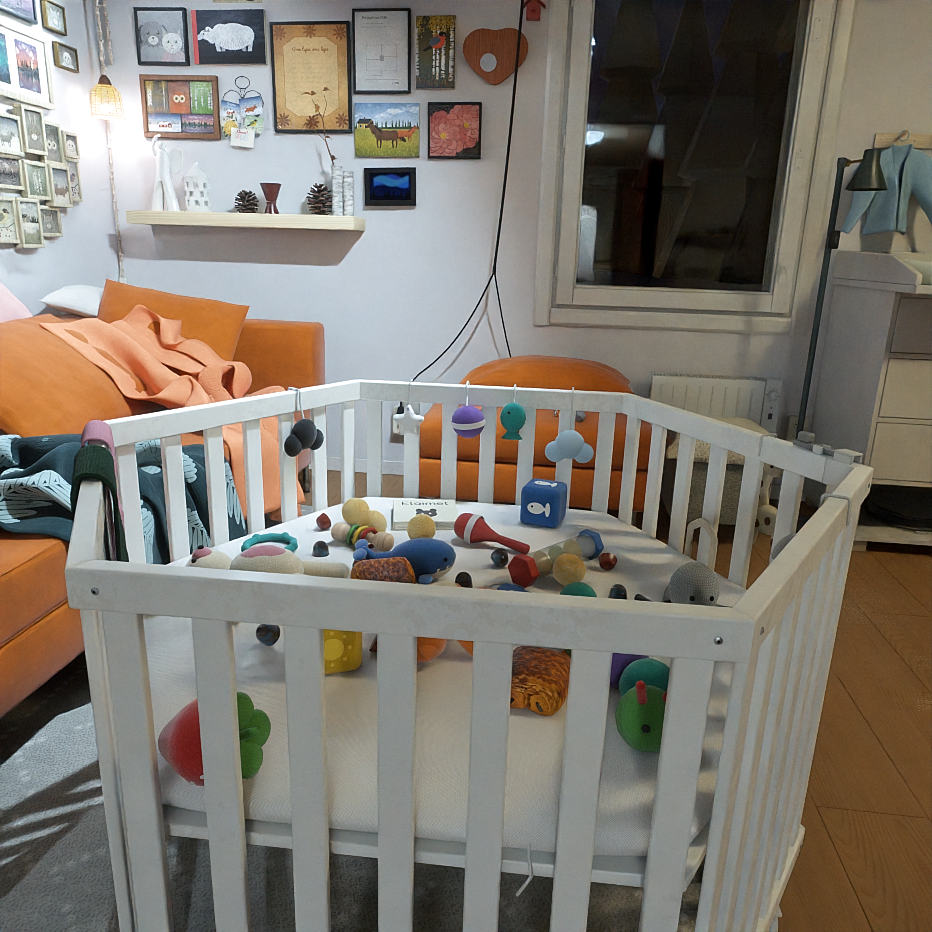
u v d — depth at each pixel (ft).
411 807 2.110
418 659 2.880
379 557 3.681
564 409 4.822
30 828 4.071
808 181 9.070
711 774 2.432
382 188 9.627
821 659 3.144
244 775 2.255
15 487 4.590
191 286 10.367
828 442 9.172
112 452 3.267
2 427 6.053
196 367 7.995
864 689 5.693
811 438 3.490
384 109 9.376
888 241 9.142
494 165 9.457
